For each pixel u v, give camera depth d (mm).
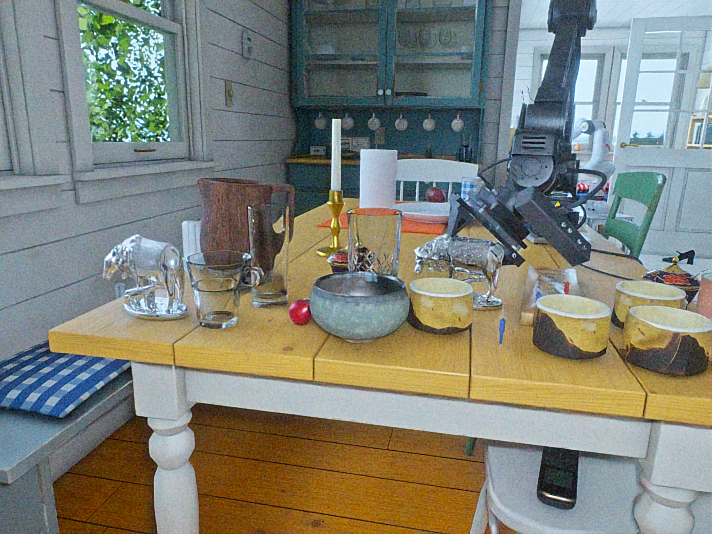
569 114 1198
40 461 986
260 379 752
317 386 736
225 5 2436
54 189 1477
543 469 872
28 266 1424
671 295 719
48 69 1445
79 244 1608
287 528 1385
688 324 614
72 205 1568
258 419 1913
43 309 1485
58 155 1501
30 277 1433
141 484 1550
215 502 1478
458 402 699
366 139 3484
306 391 741
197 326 706
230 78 2537
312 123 3686
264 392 756
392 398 717
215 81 2390
